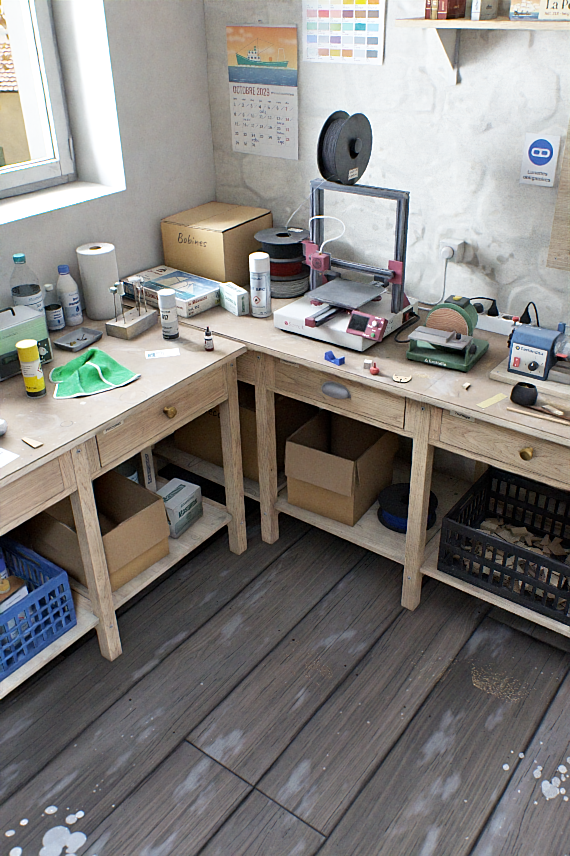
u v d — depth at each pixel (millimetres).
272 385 2411
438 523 2571
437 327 2185
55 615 2217
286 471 2592
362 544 2496
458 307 2142
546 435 1864
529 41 2073
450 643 2335
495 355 2232
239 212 2776
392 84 2353
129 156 2579
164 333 2360
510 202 2292
